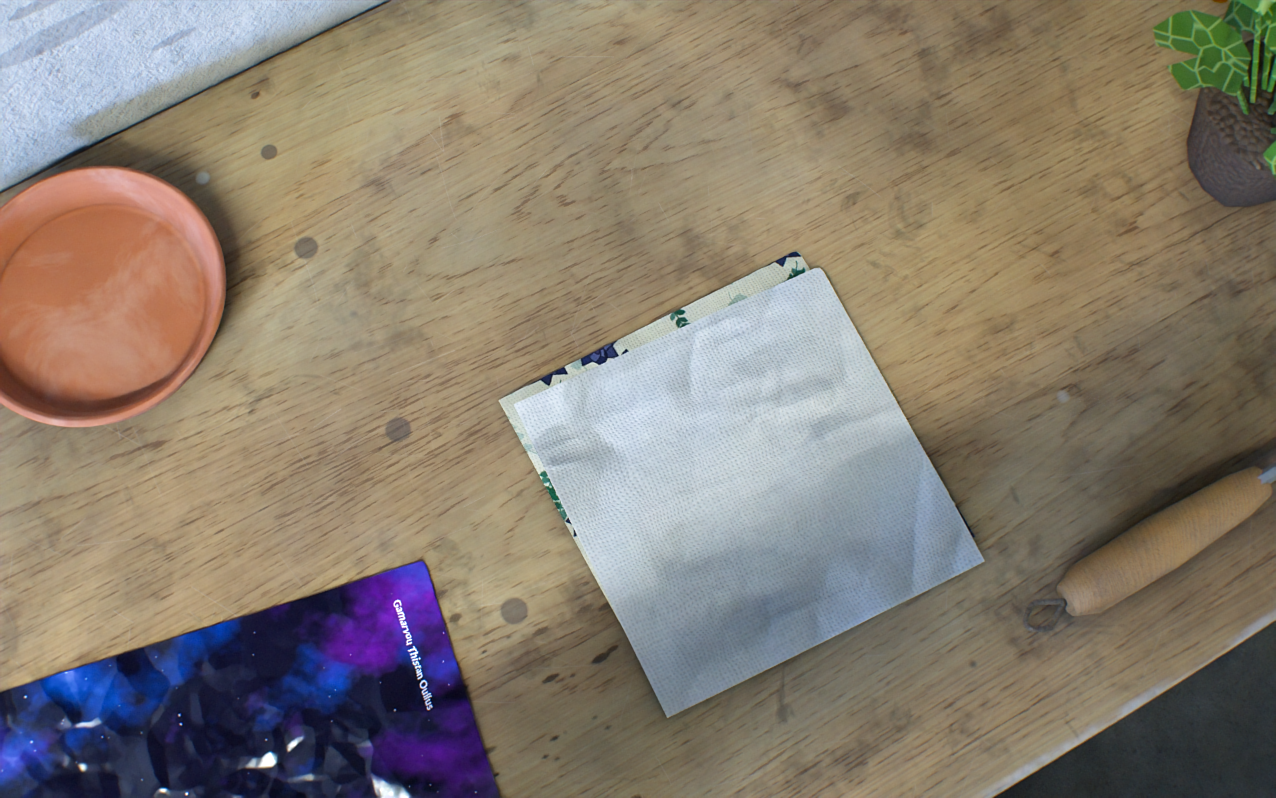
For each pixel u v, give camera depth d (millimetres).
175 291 957
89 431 939
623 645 896
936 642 894
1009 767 871
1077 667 888
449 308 960
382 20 1021
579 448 928
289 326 958
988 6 1019
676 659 890
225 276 938
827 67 1006
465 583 909
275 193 985
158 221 972
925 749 875
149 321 952
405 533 918
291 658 895
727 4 1021
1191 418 932
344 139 996
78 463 933
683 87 1003
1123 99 997
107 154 996
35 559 916
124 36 933
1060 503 917
